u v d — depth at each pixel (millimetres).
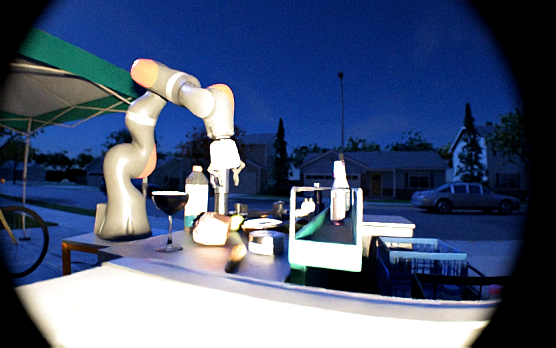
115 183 1010
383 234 1455
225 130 841
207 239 647
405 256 977
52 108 3200
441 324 172
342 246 407
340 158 1107
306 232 559
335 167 865
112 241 957
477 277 634
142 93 2338
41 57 1414
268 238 587
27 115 3485
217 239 651
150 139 1088
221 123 833
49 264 2545
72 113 3086
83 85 2561
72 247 905
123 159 1021
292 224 442
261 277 442
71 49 1630
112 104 2764
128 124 1021
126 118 1023
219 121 831
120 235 984
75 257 2945
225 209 986
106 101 2807
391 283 986
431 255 945
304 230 538
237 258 499
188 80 880
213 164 853
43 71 2344
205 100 789
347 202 1091
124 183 1026
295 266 453
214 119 829
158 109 1064
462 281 653
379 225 1462
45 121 3385
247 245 679
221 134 841
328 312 206
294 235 443
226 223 678
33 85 2604
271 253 585
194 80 907
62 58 1572
